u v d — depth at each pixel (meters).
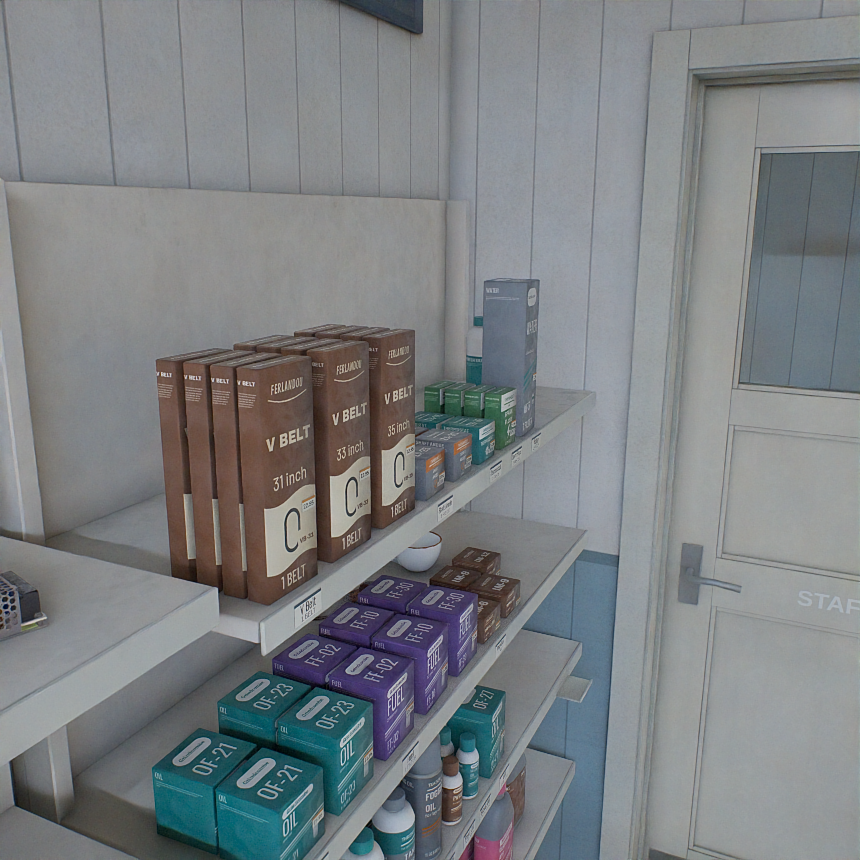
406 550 1.640
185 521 0.835
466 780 1.422
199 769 0.935
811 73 1.632
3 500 0.895
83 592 0.702
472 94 1.850
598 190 1.778
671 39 1.644
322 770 0.940
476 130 1.864
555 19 1.740
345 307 1.520
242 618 0.788
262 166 1.299
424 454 1.121
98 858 0.843
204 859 0.923
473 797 1.441
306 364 0.820
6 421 0.865
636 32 1.679
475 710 1.470
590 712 2.060
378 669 1.113
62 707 0.572
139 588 0.710
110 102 1.021
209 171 1.193
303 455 0.833
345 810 1.000
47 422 0.961
